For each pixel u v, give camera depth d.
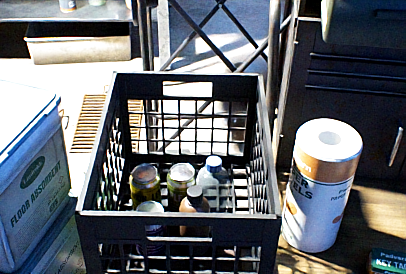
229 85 1.149
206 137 1.855
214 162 1.021
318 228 1.059
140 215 0.815
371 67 1.083
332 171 0.952
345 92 1.134
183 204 1.006
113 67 2.201
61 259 1.222
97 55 2.204
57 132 1.065
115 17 2.057
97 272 0.915
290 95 1.157
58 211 1.168
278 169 1.315
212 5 2.662
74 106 1.987
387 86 1.107
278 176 1.296
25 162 0.968
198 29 1.429
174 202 1.118
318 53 1.076
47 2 2.148
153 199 1.110
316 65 1.098
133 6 1.367
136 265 1.077
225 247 1.112
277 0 1.079
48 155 1.054
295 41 1.068
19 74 2.151
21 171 0.970
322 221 1.045
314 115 1.184
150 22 1.930
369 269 1.044
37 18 2.040
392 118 1.159
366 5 0.892
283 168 1.318
